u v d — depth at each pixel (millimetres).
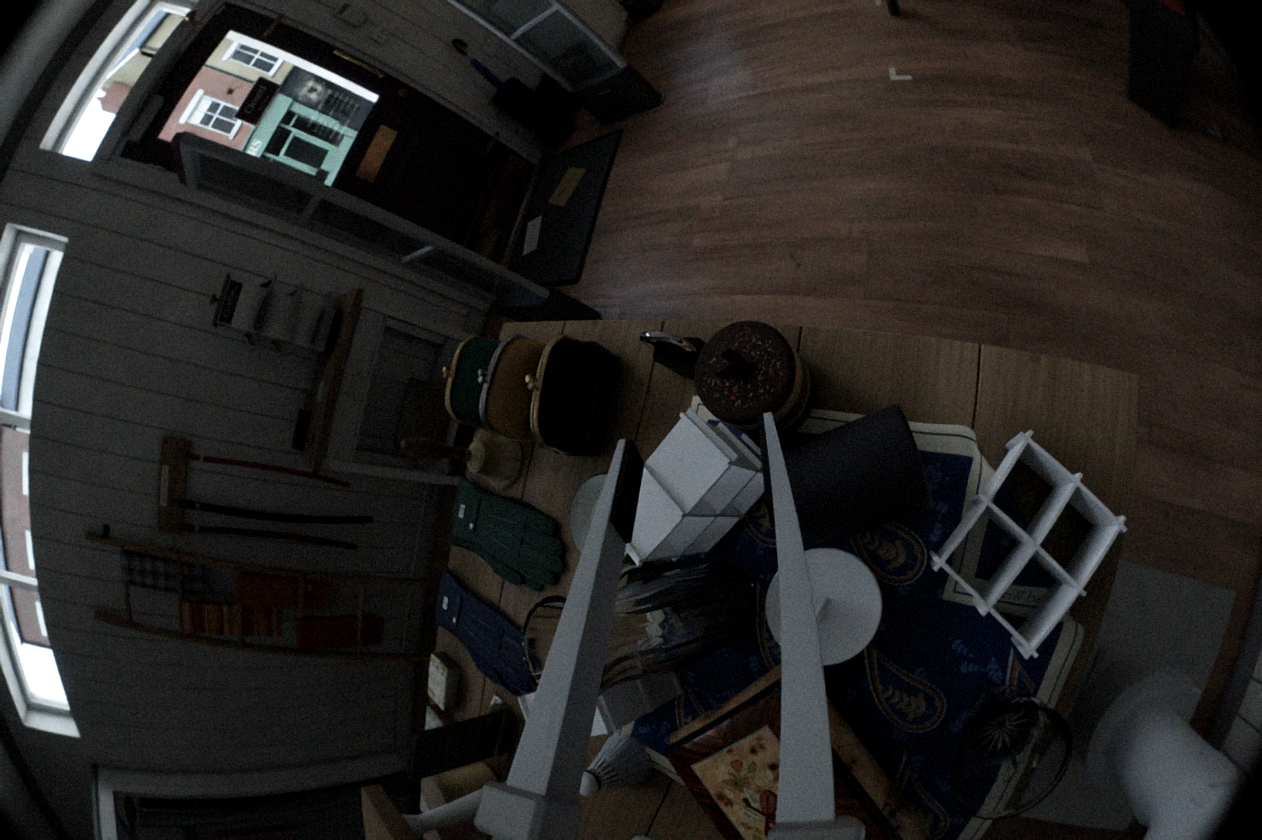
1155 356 470
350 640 1635
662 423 452
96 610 798
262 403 1427
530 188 2208
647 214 1594
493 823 61
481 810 64
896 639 273
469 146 1897
